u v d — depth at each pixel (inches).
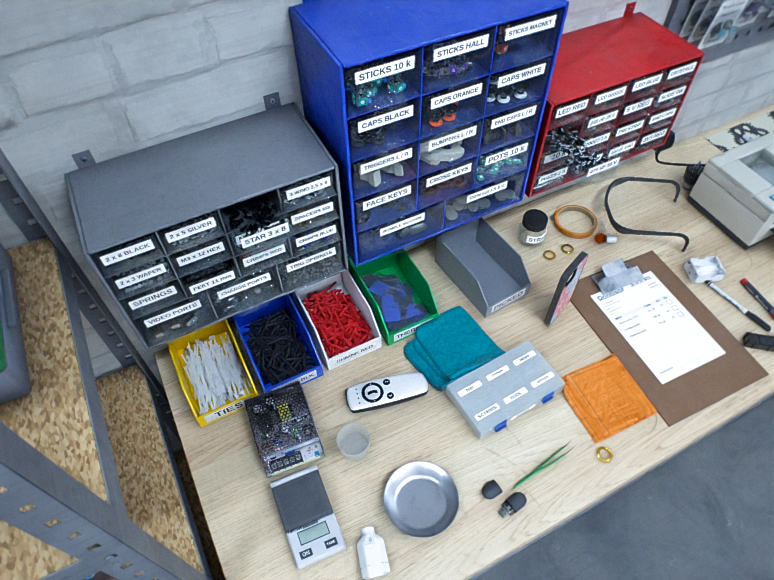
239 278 30.77
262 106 30.71
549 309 40.41
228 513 34.07
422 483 34.66
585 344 40.99
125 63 25.64
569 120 34.60
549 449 36.32
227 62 27.99
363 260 34.85
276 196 28.53
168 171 27.99
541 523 33.58
